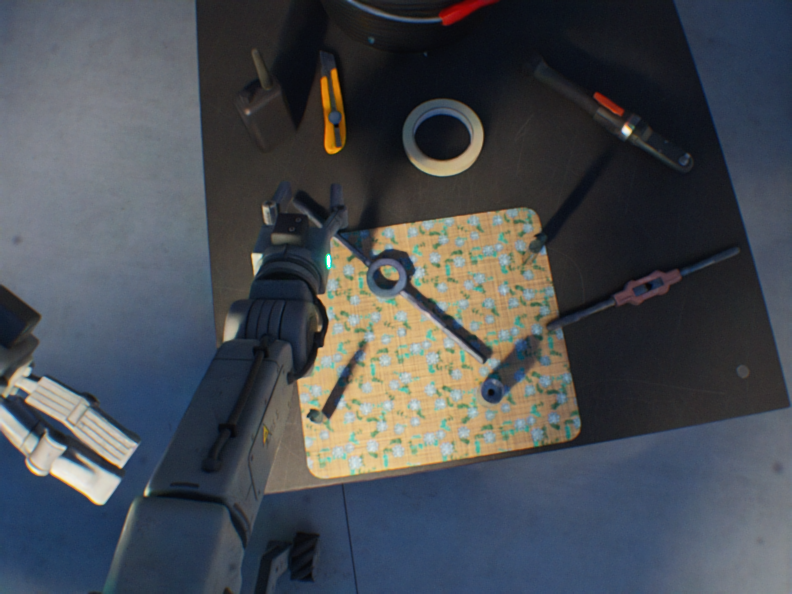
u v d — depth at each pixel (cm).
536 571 152.0
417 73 91.3
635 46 92.3
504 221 85.9
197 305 168.0
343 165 88.1
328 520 155.3
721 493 155.7
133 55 186.0
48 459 36.5
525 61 88.0
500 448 79.1
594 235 85.5
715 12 188.2
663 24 93.2
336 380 81.2
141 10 189.8
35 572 152.1
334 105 89.5
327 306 83.4
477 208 86.5
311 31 93.2
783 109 180.3
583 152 88.3
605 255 84.8
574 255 84.9
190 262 170.8
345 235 85.6
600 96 86.0
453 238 85.4
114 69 185.0
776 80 182.6
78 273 170.3
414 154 86.7
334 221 72.5
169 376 163.7
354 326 82.8
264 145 85.9
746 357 81.5
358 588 151.5
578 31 92.9
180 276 169.9
